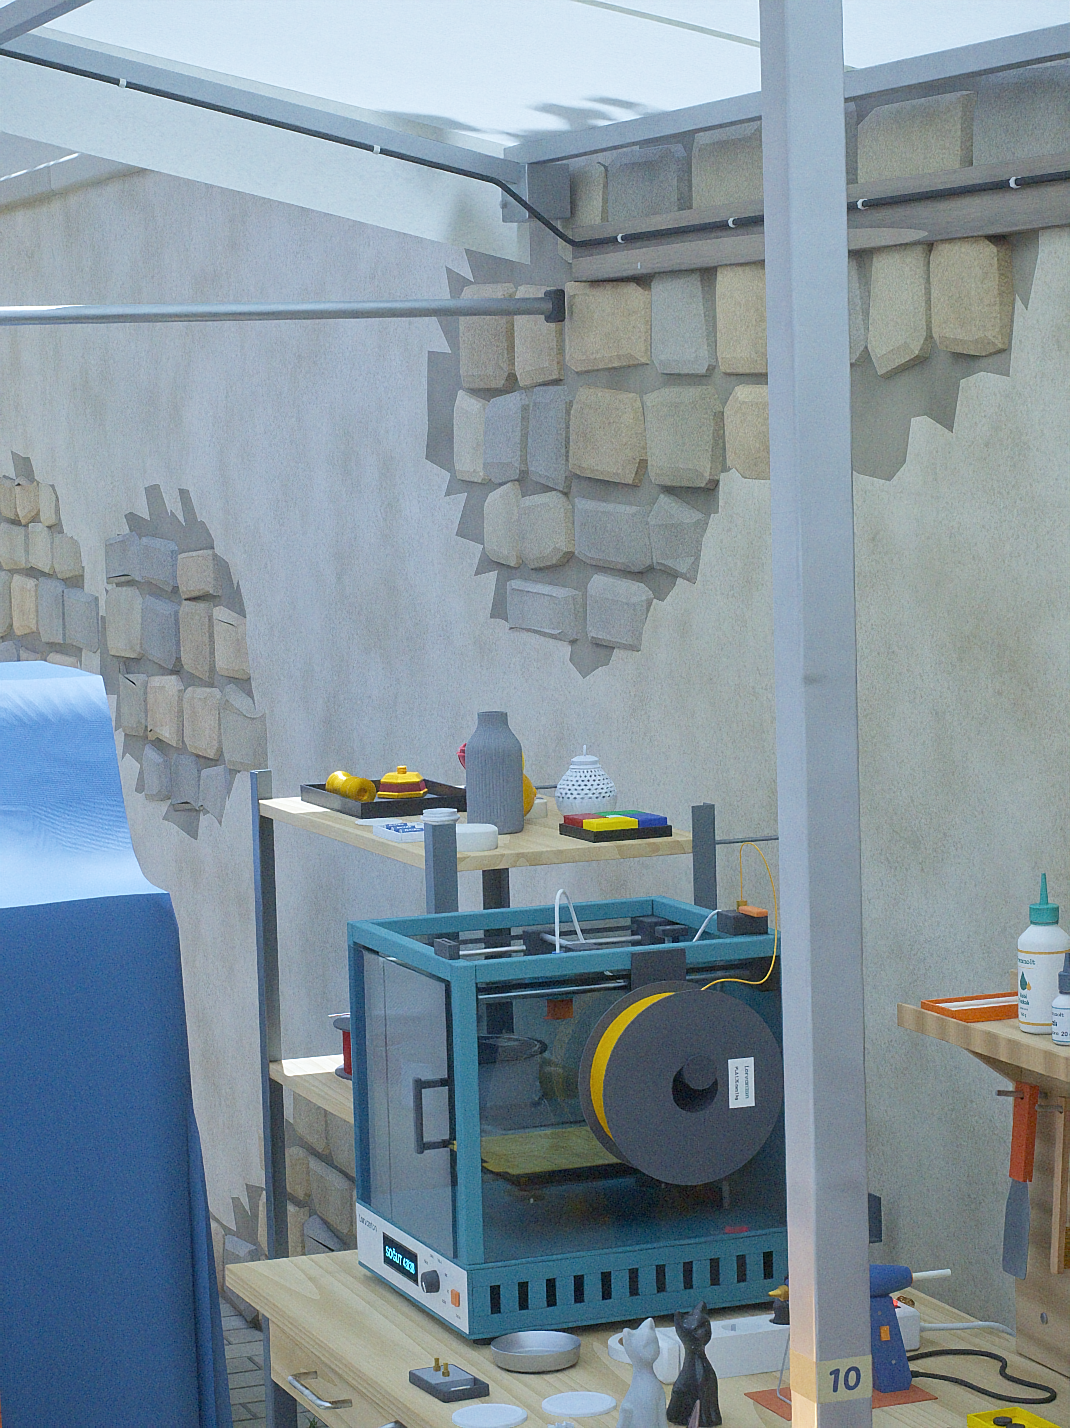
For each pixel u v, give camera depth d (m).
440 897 4.131
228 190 6.444
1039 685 3.758
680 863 4.691
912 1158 4.113
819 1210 2.212
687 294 4.557
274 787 6.424
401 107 4.825
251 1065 6.681
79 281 7.543
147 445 7.122
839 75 2.162
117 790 5.387
